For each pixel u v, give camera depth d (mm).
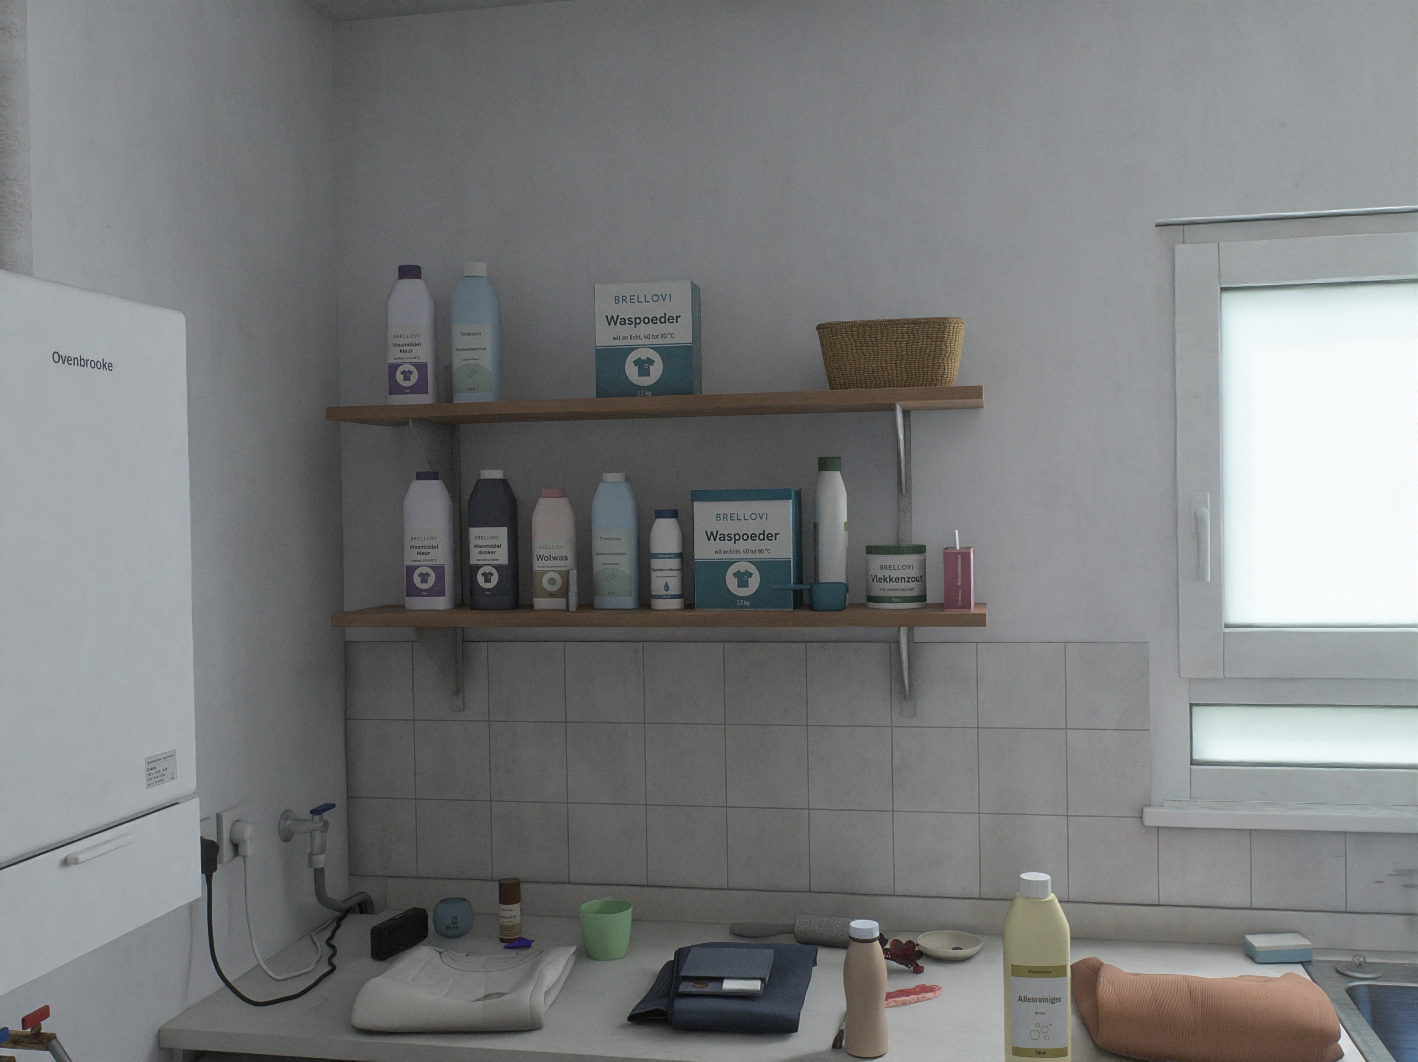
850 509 2467
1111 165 2370
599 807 2560
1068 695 2393
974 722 2424
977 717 2423
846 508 2353
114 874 1489
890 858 2457
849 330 2254
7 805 1329
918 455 2442
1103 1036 1859
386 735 2639
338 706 2629
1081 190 2380
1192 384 2376
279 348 2430
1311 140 2307
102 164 1950
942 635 2440
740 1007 1980
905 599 2296
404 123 2617
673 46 2513
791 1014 1975
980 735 2423
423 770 2625
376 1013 2005
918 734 2444
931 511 2440
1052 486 2399
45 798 1382
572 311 2560
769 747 2496
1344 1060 1855
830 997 2127
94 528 1464
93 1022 1904
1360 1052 1878
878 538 2459
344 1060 2092
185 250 2149
